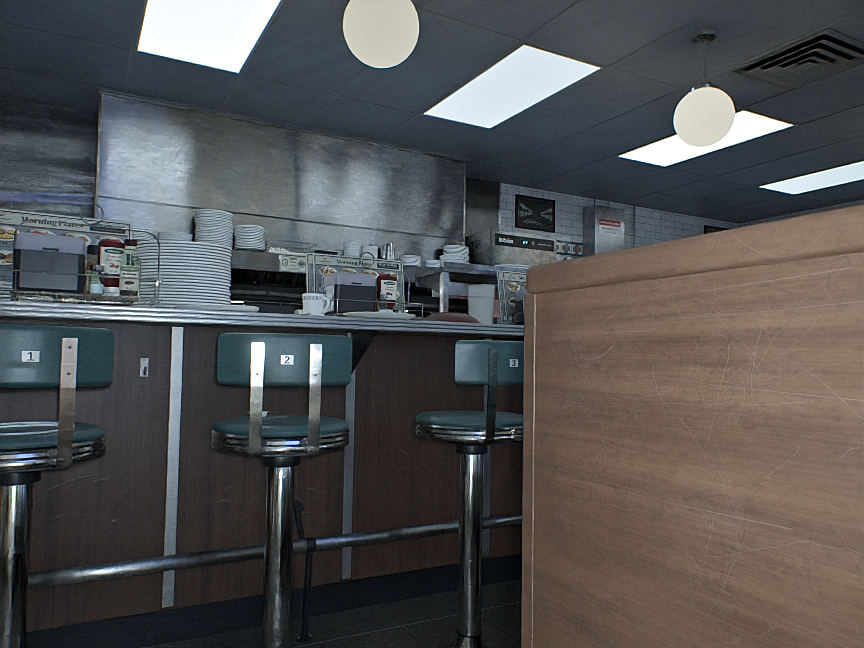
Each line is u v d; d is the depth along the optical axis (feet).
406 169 18.121
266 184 16.237
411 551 8.444
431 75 13.421
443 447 8.719
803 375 1.353
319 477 7.887
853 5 10.606
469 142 17.469
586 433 1.914
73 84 14.209
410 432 8.492
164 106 15.150
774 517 1.397
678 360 1.633
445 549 8.684
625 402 1.784
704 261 1.570
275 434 5.347
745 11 10.819
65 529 6.606
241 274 15.678
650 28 11.404
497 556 9.074
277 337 5.248
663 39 11.785
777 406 1.400
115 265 6.625
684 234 25.502
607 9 10.812
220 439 5.497
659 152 18.113
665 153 18.192
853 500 1.259
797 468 1.357
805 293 1.356
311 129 16.672
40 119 15.221
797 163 18.917
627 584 1.754
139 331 6.988
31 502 4.964
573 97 14.426
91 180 15.681
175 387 7.121
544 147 17.824
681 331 1.628
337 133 16.943
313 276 9.132
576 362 1.963
